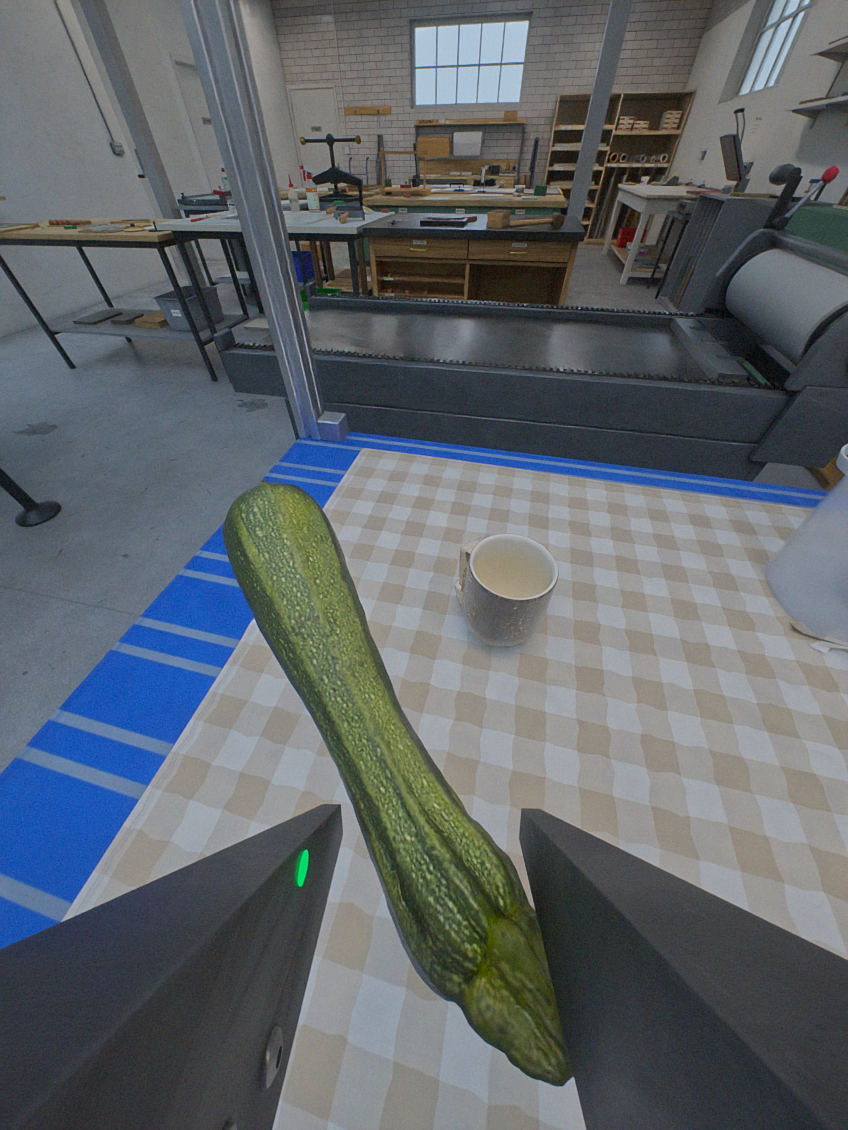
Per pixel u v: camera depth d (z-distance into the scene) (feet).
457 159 22.759
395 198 10.268
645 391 2.054
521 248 5.894
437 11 18.978
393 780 0.322
